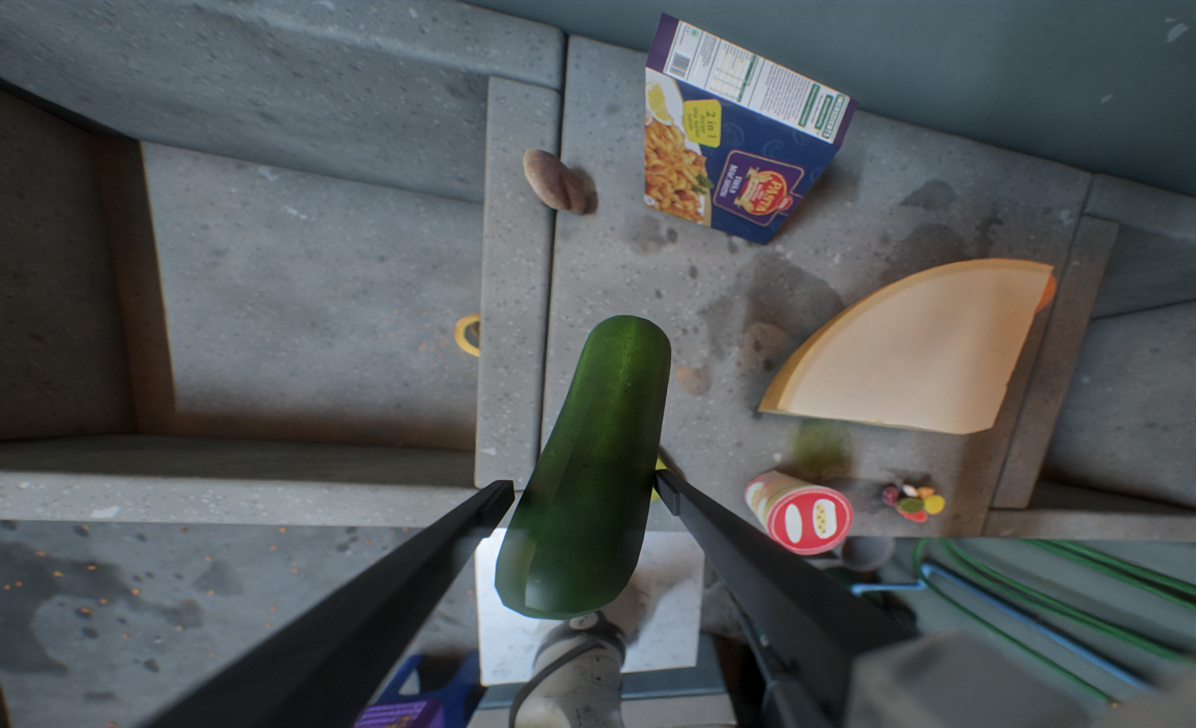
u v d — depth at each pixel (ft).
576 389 0.394
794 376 0.845
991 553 2.969
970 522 1.436
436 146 1.186
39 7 0.823
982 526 1.477
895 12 0.809
